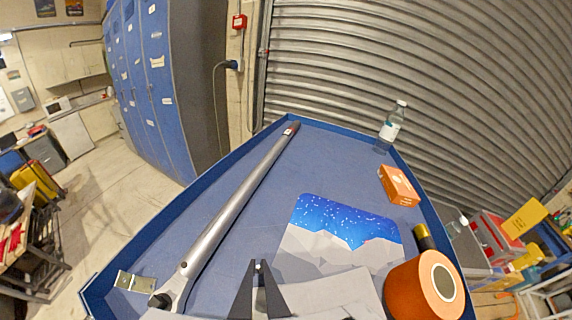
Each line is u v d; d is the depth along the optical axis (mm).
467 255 285
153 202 1017
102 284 60
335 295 118
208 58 676
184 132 740
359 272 137
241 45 703
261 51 718
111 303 58
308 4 510
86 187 859
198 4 414
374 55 568
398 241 179
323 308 107
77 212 610
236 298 74
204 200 215
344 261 157
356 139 545
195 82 675
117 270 82
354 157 406
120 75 701
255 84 878
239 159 324
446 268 81
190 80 637
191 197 202
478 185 569
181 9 363
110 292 66
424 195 245
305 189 269
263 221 201
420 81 524
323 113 881
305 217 214
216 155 1120
